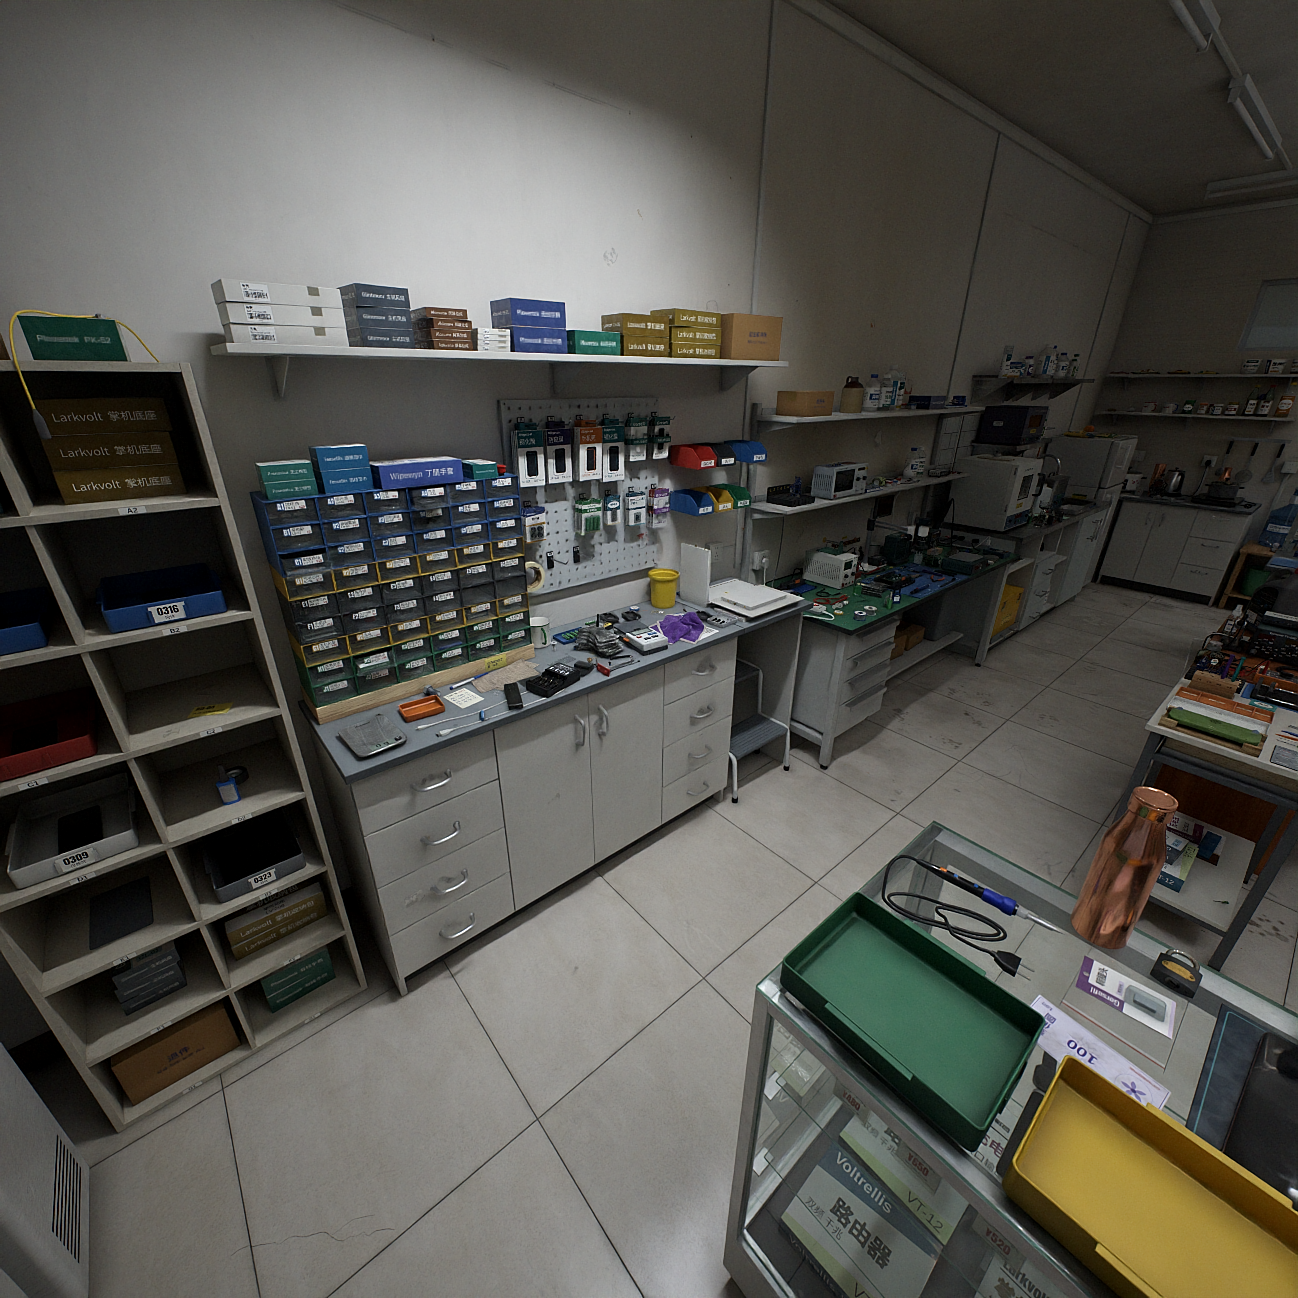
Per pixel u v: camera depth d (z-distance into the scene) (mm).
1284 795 1684
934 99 2736
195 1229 1311
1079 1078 728
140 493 1186
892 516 3729
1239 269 4692
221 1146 1453
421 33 1445
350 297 1398
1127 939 915
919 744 3068
